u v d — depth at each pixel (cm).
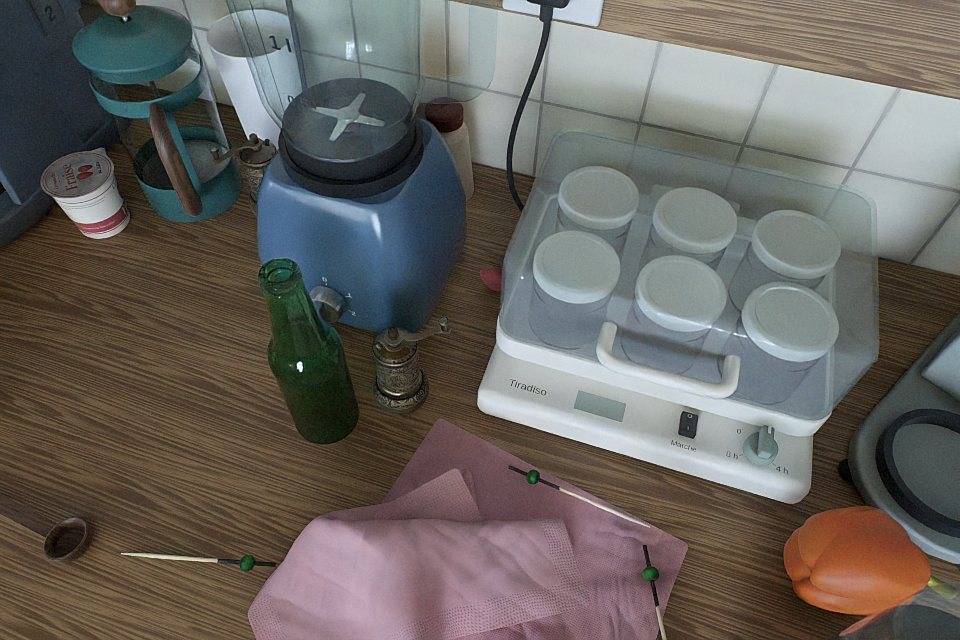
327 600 50.1
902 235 68.7
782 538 54.2
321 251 57.4
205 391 61.0
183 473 56.4
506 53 66.9
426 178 57.5
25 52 64.7
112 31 59.0
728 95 63.0
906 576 45.6
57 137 70.8
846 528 47.7
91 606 50.3
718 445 54.4
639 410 56.1
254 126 73.0
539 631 49.8
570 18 57.6
